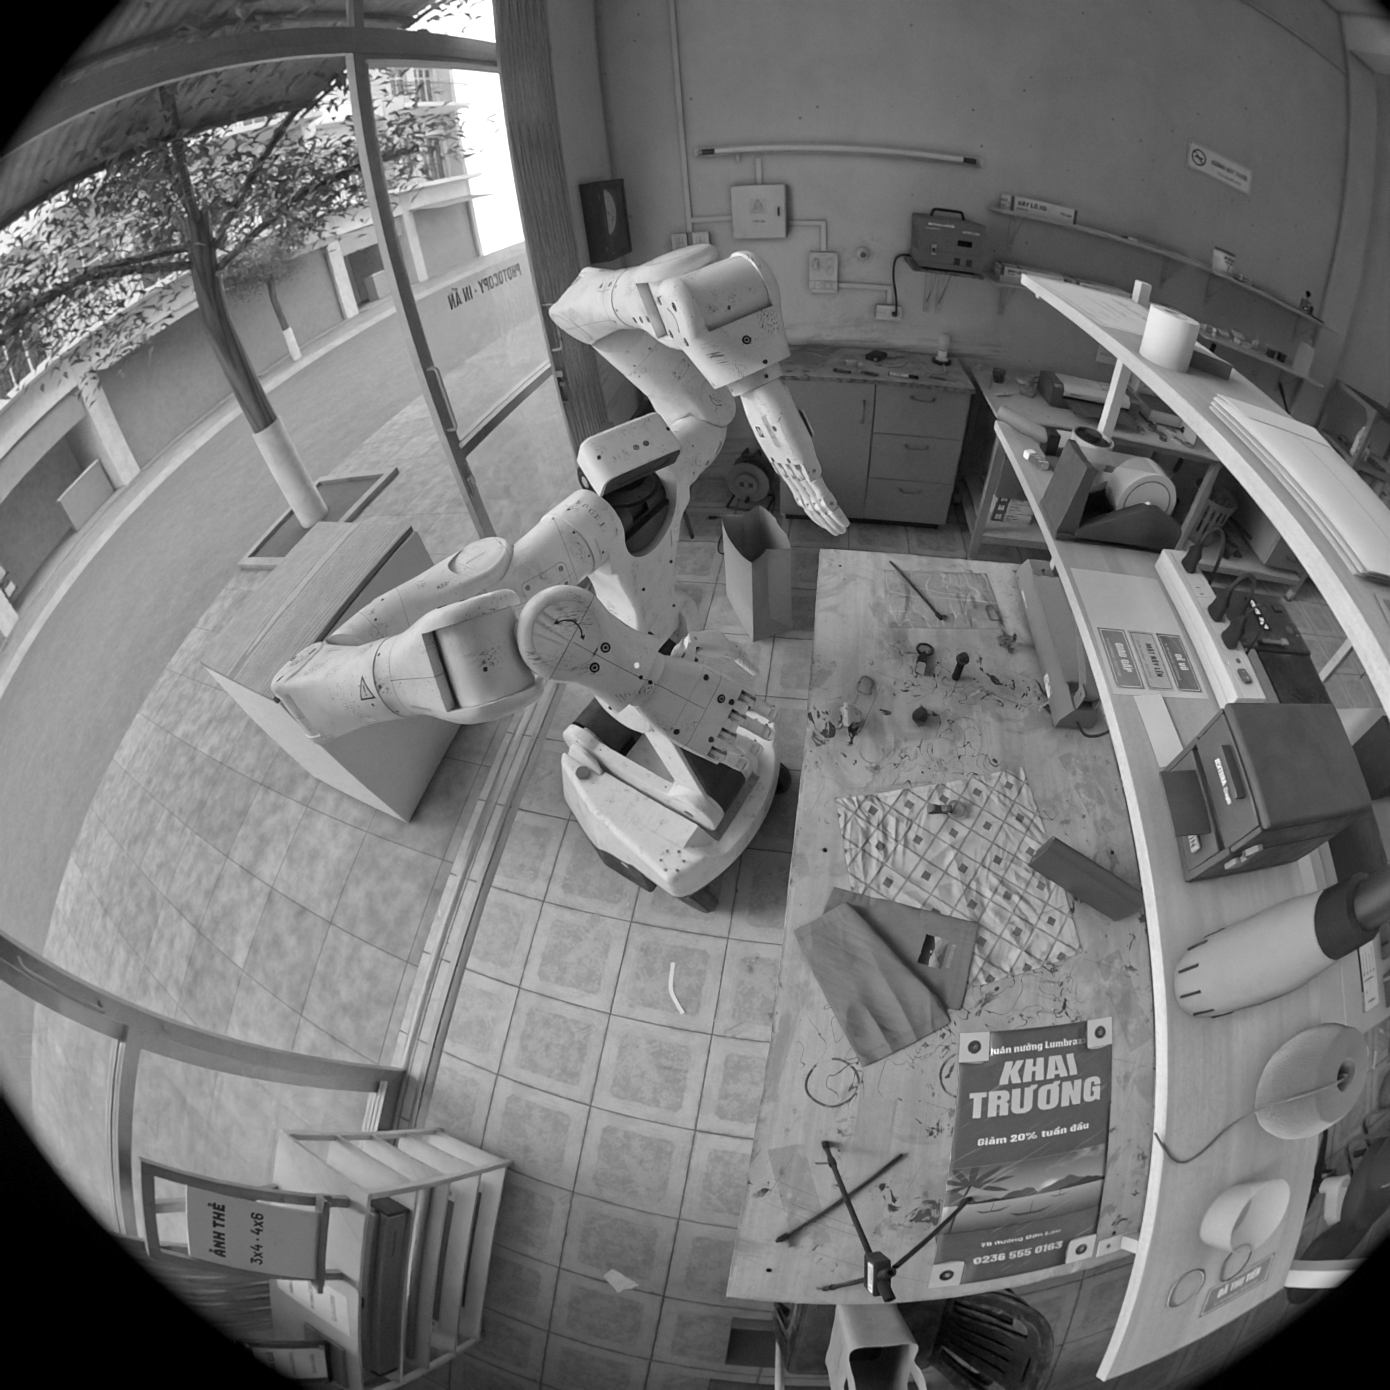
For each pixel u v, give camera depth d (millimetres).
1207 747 357
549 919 1460
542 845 1636
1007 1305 287
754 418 502
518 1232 726
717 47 1378
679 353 781
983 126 1485
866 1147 470
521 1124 993
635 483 733
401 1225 434
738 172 1833
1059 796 809
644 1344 464
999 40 1143
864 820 816
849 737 925
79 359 989
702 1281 663
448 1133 930
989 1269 291
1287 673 805
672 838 1280
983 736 906
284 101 1146
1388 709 144
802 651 2173
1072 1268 250
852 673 1022
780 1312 529
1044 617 1019
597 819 1342
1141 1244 130
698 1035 1221
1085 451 798
